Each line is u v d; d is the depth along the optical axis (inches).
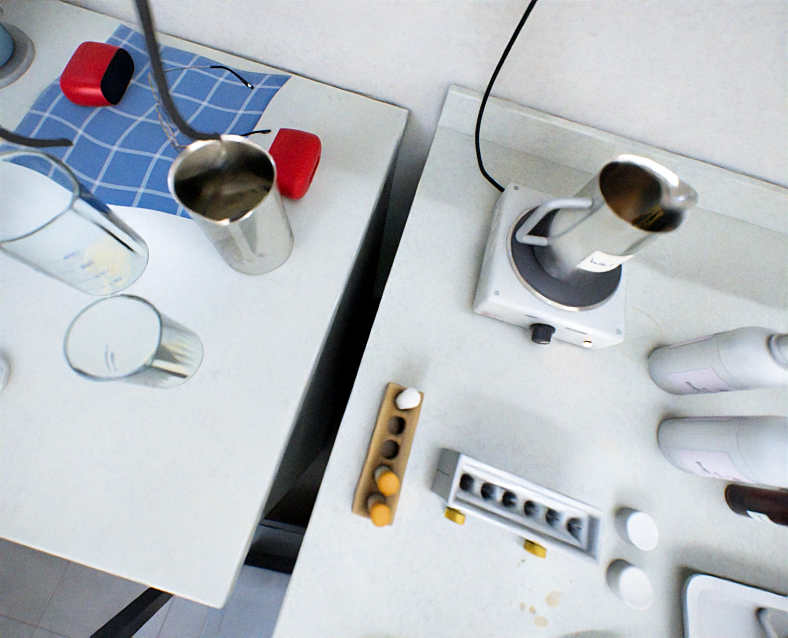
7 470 12.38
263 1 18.25
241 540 12.37
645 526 13.29
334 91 20.58
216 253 16.15
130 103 18.66
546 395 15.40
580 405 15.40
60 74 18.90
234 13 19.30
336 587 12.17
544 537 11.17
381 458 12.71
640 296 17.74
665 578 13.34
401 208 31.04
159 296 15.16
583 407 15.38
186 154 12.21
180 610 38.53
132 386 13.77
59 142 11.20
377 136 19.69
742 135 17.35
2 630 36.47
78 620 37.36
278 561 34.93
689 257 18.96
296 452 20.04
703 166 18.22
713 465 12.93
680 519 14.15
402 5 16.54
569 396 15.49
